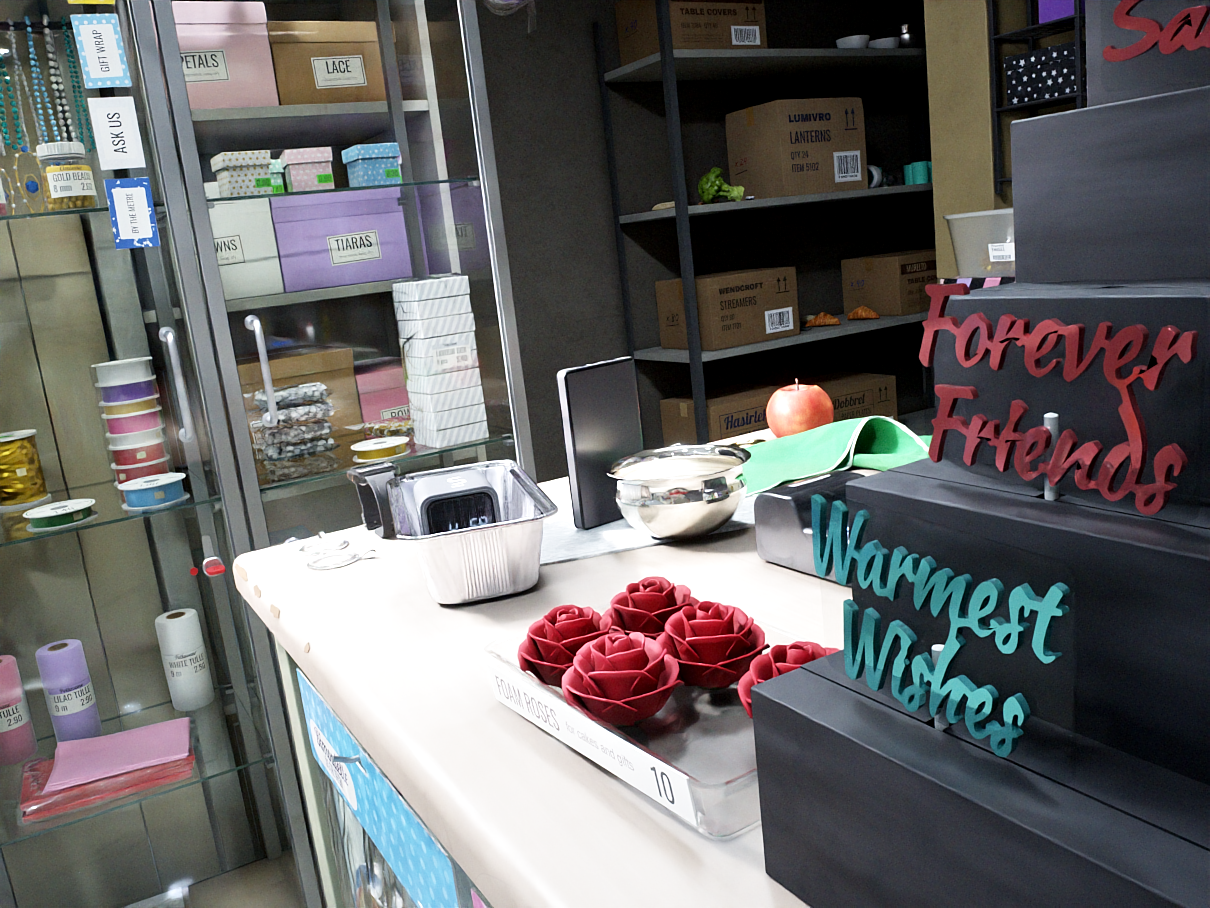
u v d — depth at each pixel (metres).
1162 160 0.349
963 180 2.656
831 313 4.835
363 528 0.975
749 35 3.874
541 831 0.432
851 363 4.940
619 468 0.845
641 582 0.593
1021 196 0.401
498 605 0.718
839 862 0.342
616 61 4.092
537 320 4.065
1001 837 0.275
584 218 4.111
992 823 0.277
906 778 0.304
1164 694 0.281
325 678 0.652
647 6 3.783
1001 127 2.571
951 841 0.292
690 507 0.772
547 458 4.168
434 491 0.797
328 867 0.935
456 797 0.471
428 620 0.704
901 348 5.097
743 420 4.093
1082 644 0.301
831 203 4.749
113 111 1.185
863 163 4.250
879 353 5.025
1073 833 0.261
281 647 0.902
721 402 4.078
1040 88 2.442
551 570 0.782
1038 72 2.437
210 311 1.262
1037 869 0.266
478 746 0.514
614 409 0.871
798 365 4.773
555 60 3.958
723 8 3.798
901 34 4.482
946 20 2.598
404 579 0.802
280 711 1.372
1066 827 0.264
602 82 4.025
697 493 0.772
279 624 0.766
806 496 0.707
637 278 4.272
